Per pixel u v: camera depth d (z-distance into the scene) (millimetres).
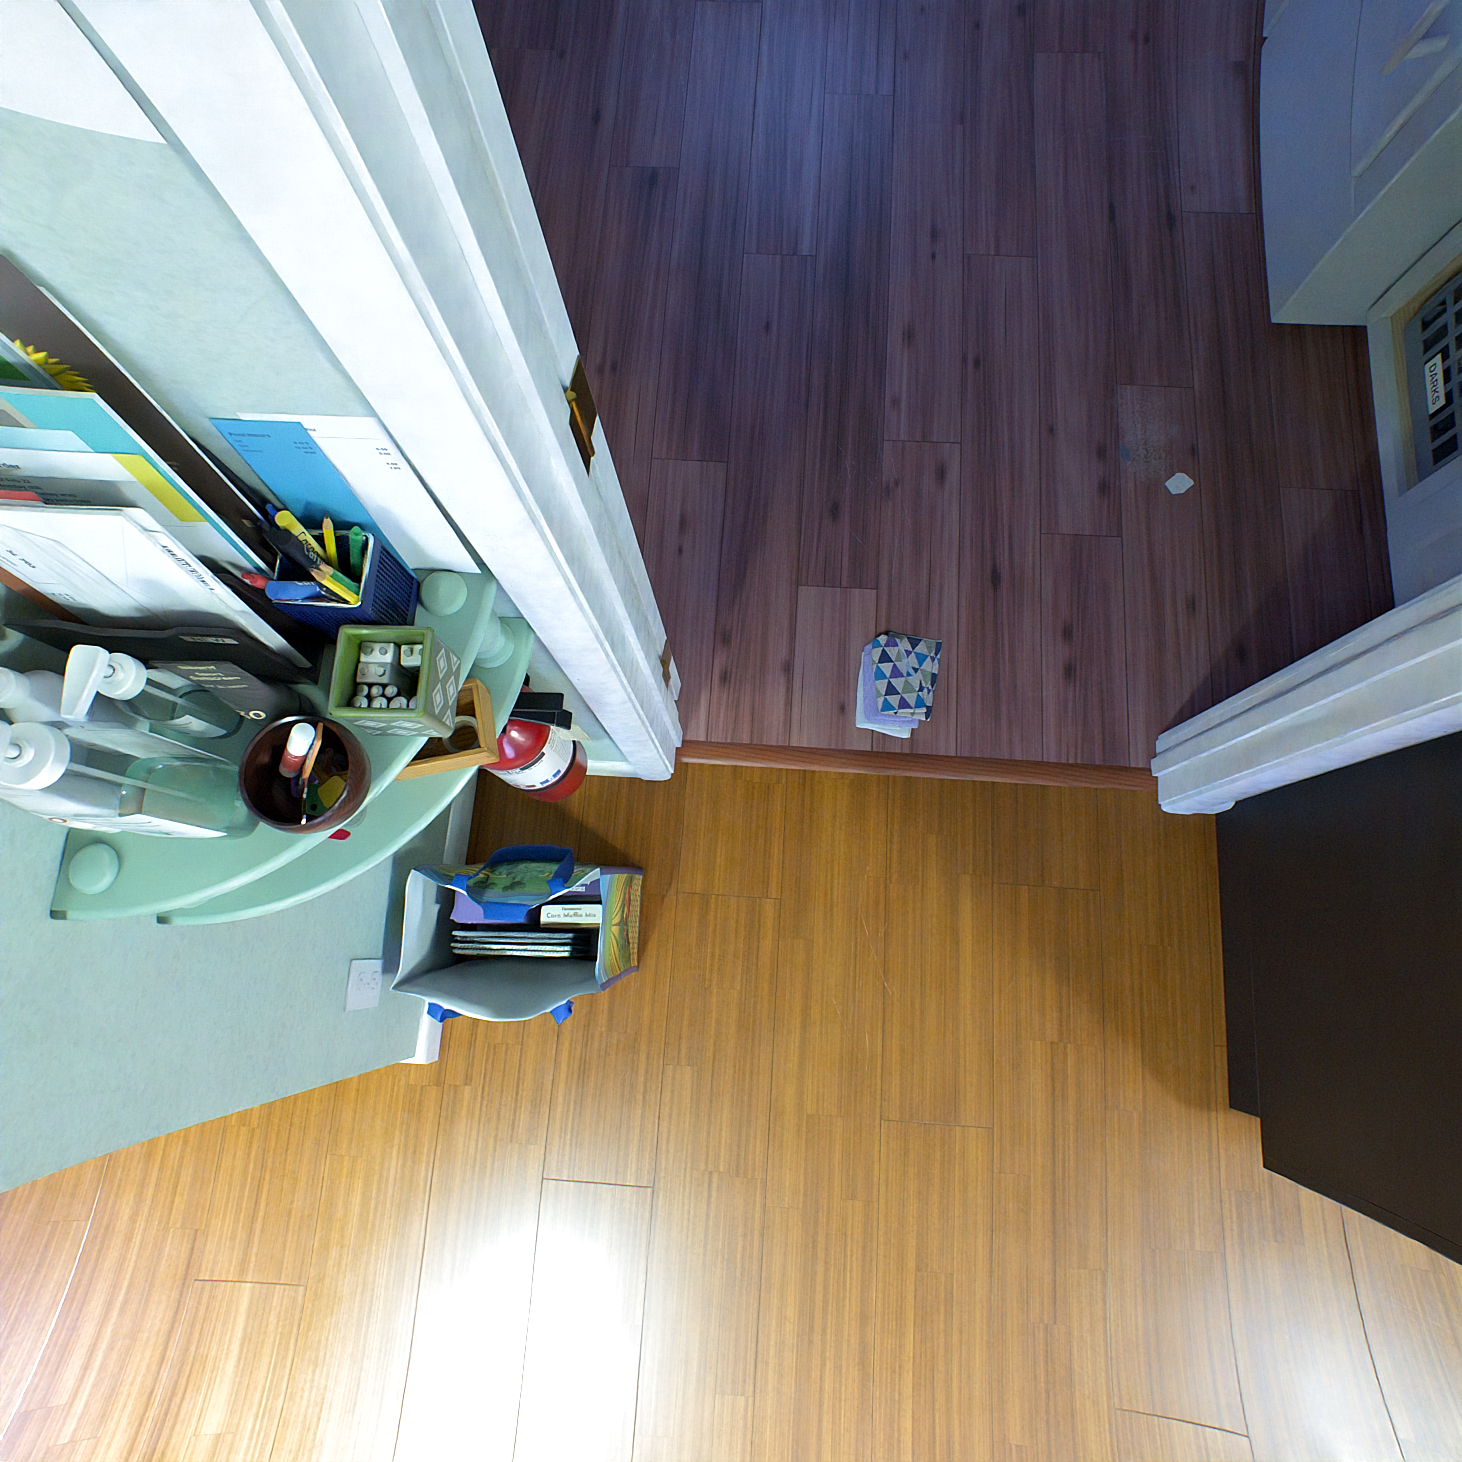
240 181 390
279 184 391
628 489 1948
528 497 695
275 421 610
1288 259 1908
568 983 1568
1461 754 1129
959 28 2212
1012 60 2185
